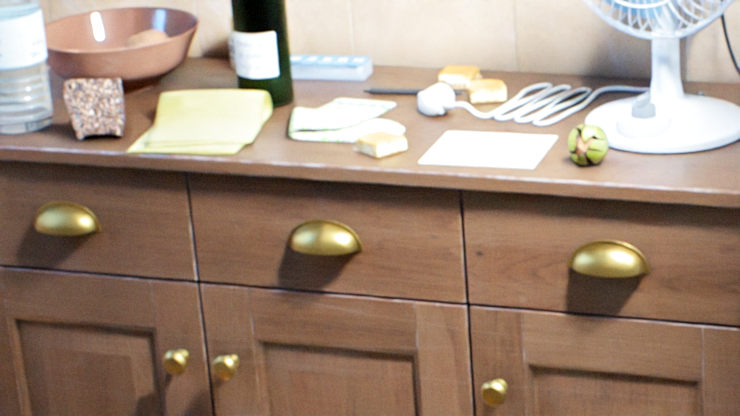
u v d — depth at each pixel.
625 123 2.609
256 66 2.798
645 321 2.590
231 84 2.947
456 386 2.702
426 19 2.982
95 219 2.747
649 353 2.607
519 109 2.794
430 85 2.909
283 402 2.791
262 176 2.654
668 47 2.638
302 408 2.782
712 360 2.587
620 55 2.924
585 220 2.556
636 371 2.622
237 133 2.720
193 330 2.778
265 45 2.788
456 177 2.563
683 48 2.895
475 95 2.816
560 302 2.611
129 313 2.796
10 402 2.914
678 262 2.545
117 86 2.723
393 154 2.635
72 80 2.713
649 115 2.617
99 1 3.113
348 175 2.603
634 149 2.611
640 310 2.586
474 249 2.614
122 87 2.893
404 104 2.831
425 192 2.600
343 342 2.722
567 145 2.648
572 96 2.841
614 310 2.595
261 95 2.774
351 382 2.745
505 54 2.971
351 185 2.624
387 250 2.648
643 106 2.617
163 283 2.761
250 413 2.807
